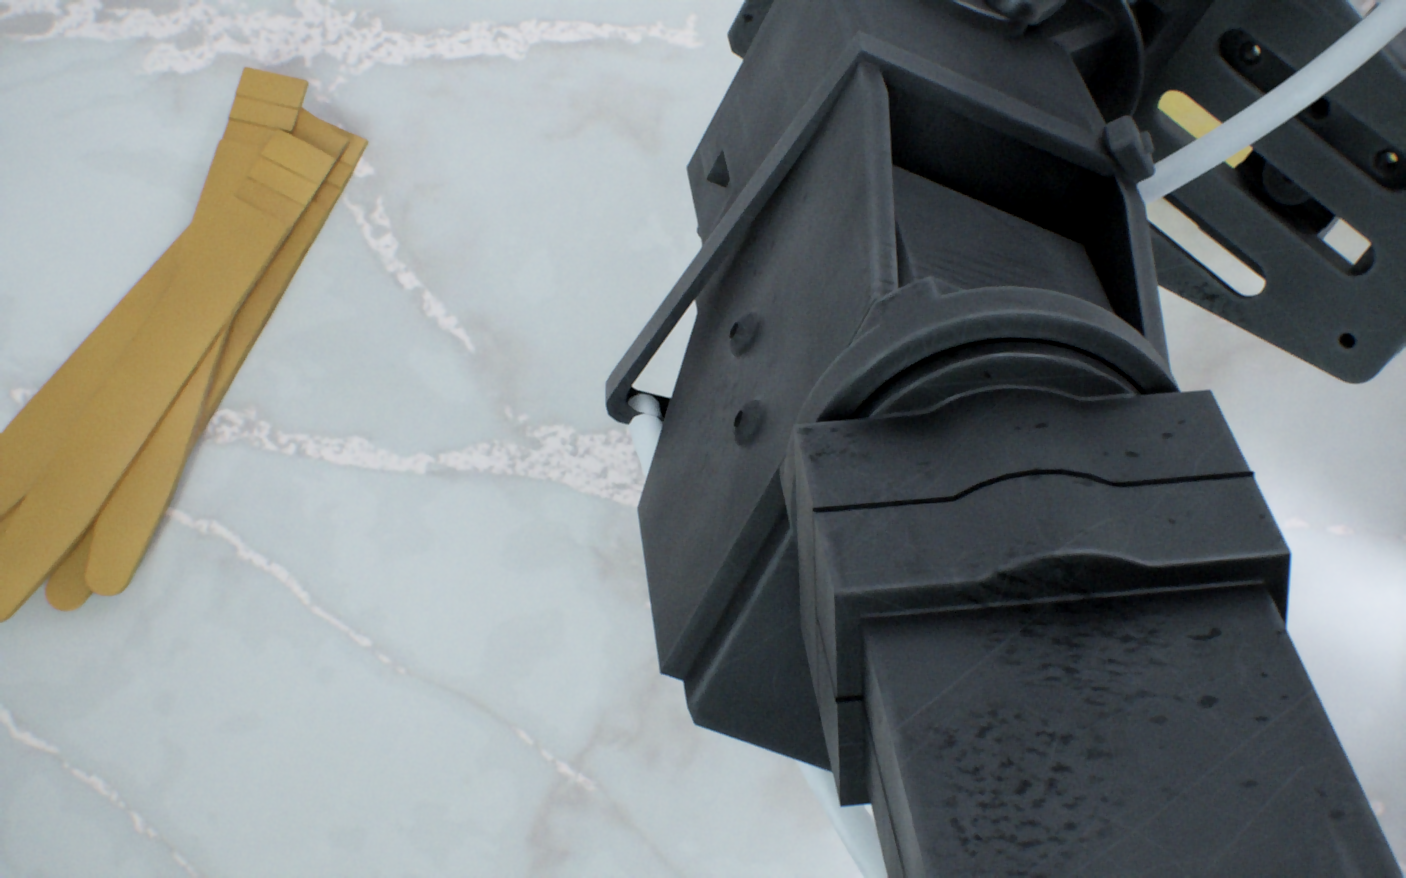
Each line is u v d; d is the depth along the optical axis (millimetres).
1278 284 504
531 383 654
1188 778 265
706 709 346
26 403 637
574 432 651
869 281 330
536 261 665
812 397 324
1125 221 365
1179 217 674
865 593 288
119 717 625
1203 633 285
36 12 682
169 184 668
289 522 641
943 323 316
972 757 269
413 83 679
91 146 671
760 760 626
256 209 648
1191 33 499
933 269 337
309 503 643
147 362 635
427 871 615
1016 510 296
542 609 636
